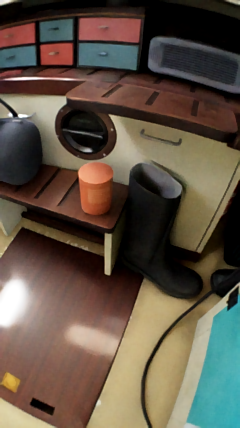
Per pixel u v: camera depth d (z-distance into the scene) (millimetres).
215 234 900
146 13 400
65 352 578
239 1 237
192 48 428
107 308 683
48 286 715
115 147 592
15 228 857
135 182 511
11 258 768
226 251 809
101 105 375
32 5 532
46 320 638
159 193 602
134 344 611
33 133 525
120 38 459
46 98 538
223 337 379
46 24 459
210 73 462
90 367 555
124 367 562
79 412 456
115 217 571
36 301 675
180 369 558
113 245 655
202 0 416
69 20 442
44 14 435
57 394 487
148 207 534
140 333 635
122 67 520
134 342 615
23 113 593
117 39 463
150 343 615
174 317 672
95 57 516
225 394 255
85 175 505
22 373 513
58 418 434
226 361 316
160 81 500
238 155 488
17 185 627
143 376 535
